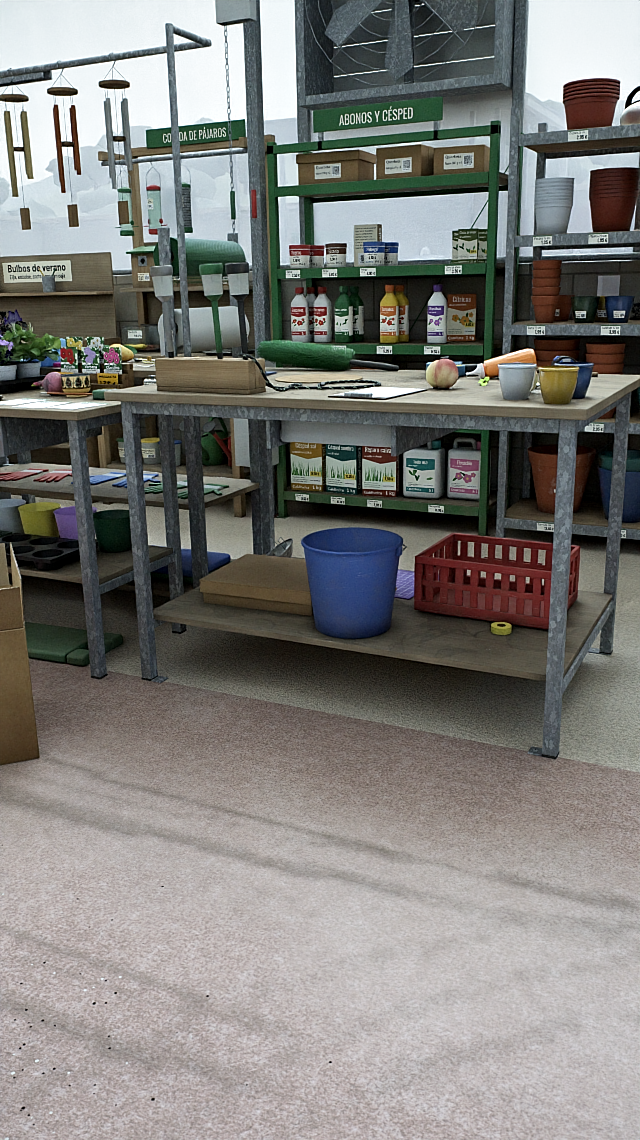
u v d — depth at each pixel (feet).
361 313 14.753
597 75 13.522
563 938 5.505
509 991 5.100
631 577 12.227
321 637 8.465
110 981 5.232
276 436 8.184
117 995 5.126
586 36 13.457
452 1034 4.814
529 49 13.821
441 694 8.830
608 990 5.093
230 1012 4.990
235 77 15.902
